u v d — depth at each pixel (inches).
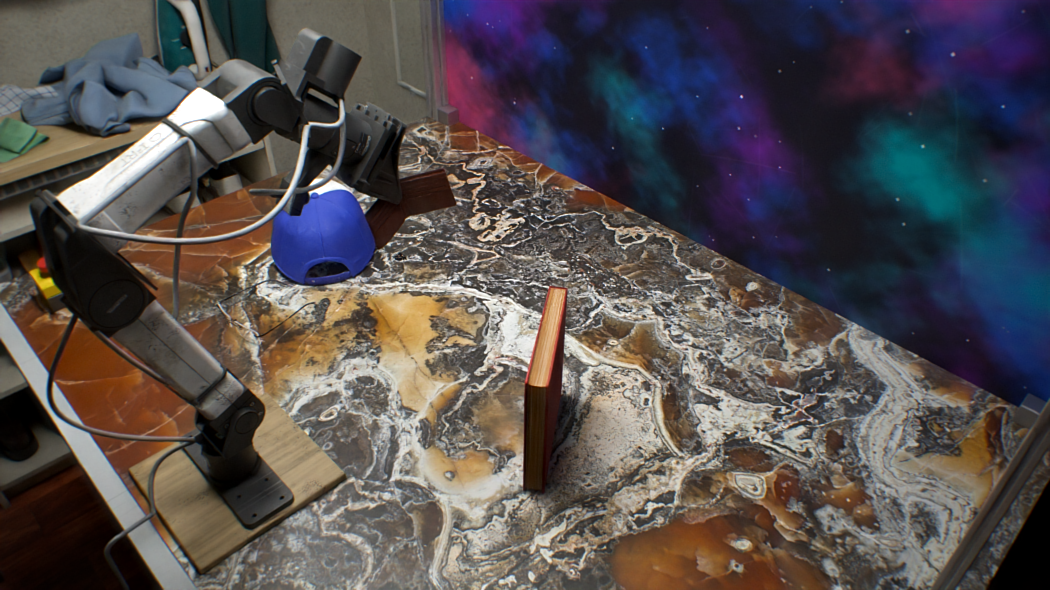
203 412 36.54
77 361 48.39
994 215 42.76
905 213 46.53
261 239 59.22
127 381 47.11
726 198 55.91
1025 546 67.83
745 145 52.76
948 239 45.28
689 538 39.14
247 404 38.13
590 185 65.78
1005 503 29.30
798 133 49.44
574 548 38.60
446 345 50.18
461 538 38.94
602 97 60.39
